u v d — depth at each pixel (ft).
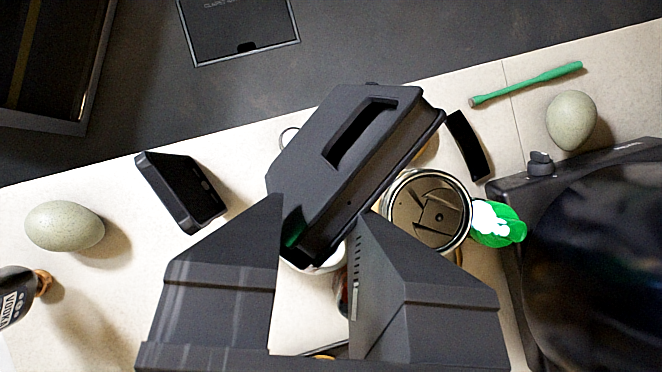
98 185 1.659
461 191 1.249
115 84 4.348
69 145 4.324
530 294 1.543
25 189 1.628
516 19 4.834
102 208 1.666
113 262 1.681
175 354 0.265
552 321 1.421
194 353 0.267
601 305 1.185
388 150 0.547
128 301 1.696
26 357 1.660
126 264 1.687
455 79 1.813
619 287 1.134
